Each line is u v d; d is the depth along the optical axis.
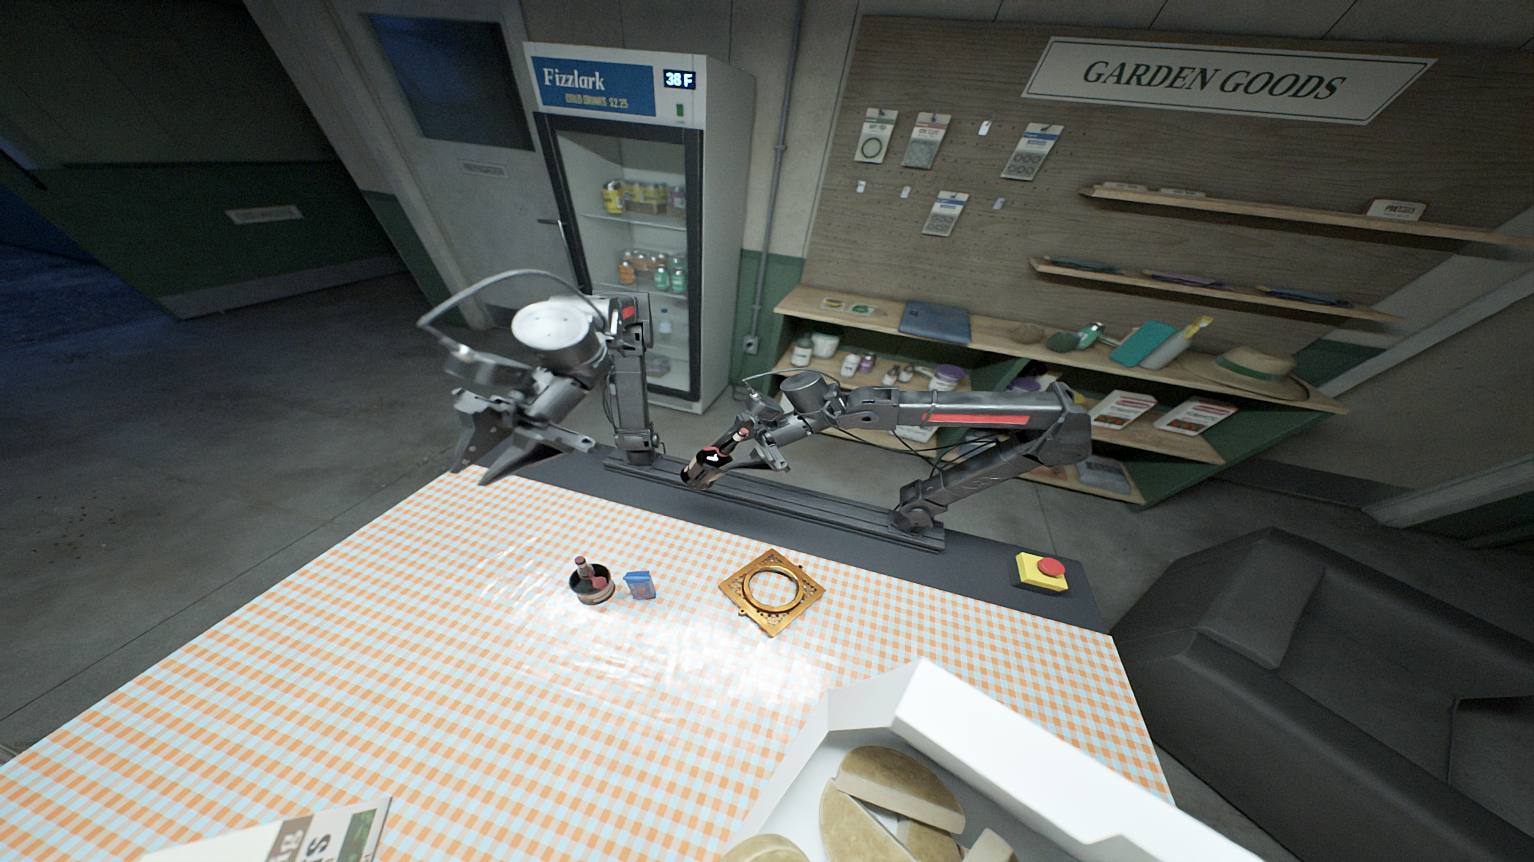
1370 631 1.215
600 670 0.571
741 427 0.631
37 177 2.037
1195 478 1.699
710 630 0.630
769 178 1.615
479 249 2.452
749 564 0.710
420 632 0.591
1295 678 1.110
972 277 1.660
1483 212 1.141
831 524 0.809
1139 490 1.946
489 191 2.125
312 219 3.037
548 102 1.246
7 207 2.928
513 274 0.286
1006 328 1.668
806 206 1.657
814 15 1.233
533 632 0.604
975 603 0.708
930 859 0.428
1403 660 1.187
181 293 2.598
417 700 0.524
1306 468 2.029
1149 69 1.112
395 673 0.546
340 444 1.855
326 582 0.638
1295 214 1.135
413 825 0.433
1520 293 1.257
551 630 0.609
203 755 0.464
